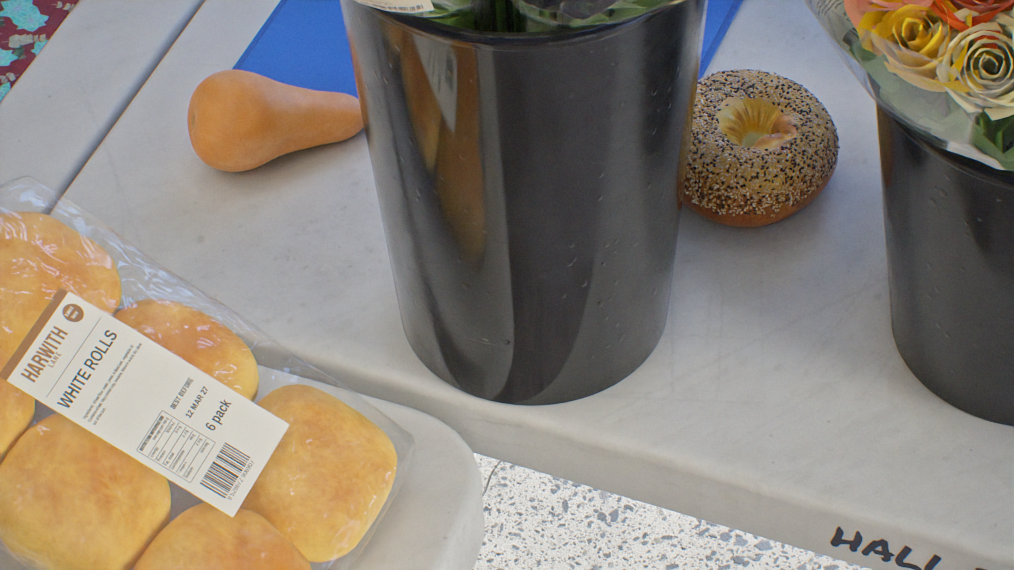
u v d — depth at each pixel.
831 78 1.898
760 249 1.787
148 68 1.927
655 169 1.583
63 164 1.860
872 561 1.660
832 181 1.828
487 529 2.585
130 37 1.947
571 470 1.712
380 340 1.741
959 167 1.511
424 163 1.559
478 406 1.707
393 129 1.559
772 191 1.765
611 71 1.493
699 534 2.574
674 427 1.685
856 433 1.678
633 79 1.508
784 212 1.778
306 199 1.830
